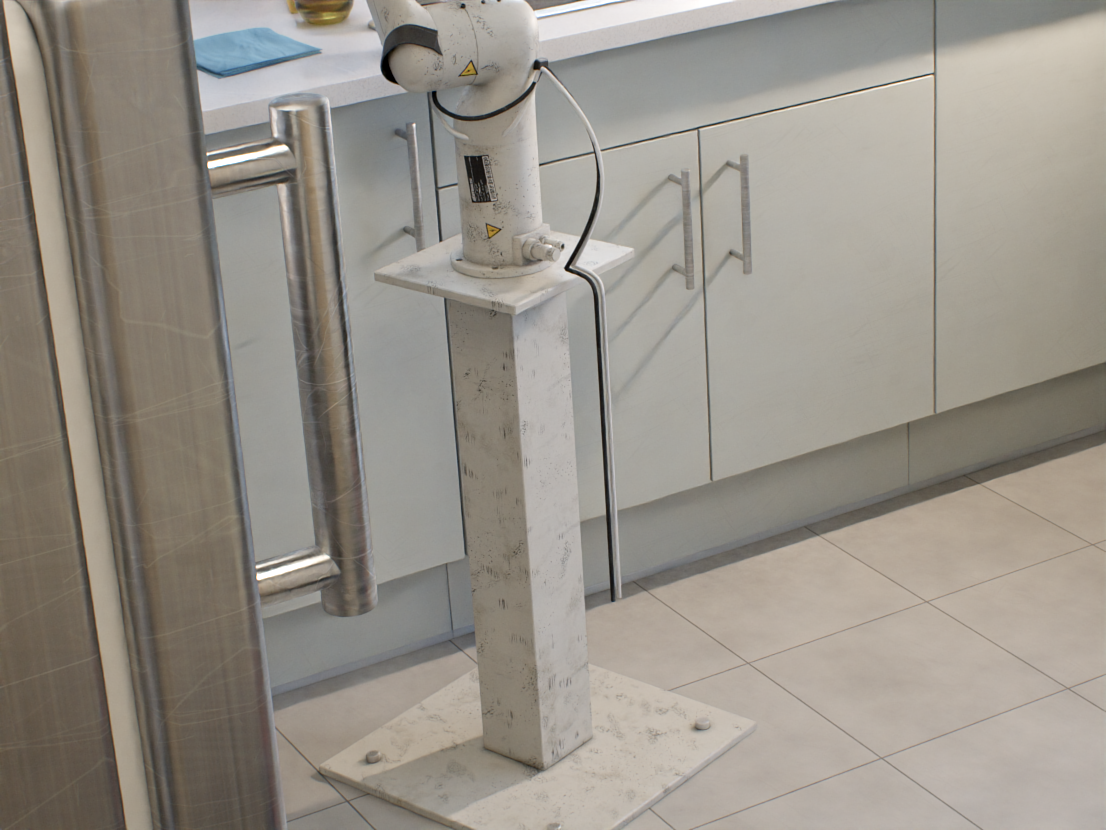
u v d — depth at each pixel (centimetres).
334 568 97.7
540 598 309.3
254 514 324.0
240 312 313.6
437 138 319.6
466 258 295.8
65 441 86.3
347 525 97.1
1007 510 380.3
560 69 325.3
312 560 97.4
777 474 374.0
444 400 332.8
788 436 364.1
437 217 324.3
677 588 363.6
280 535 326.9
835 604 356.3
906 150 358.0
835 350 363.3
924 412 375.7
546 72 285.9
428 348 329.0
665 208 340.5
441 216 323.6
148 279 85.8
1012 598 354.7
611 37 322.9
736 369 355.4
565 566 311.9
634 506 362.6
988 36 358.7
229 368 88.8
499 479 304.2
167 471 88.5
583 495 349.2
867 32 347.9
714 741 321.9
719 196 344.3
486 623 314.9
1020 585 358.1
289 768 324.5
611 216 336.6
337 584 98.0
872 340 366.2
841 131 351.1
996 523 376.5
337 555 97.5
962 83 359.1
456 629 353.7
